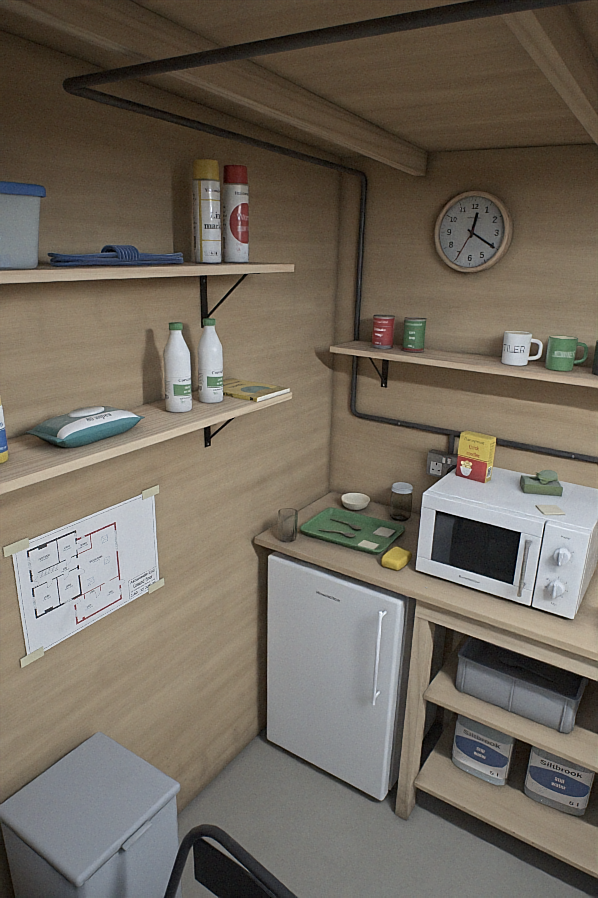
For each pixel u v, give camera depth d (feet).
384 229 6.877
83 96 3.792
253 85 4.024
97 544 5.043
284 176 6.150
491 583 5.718
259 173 5.825
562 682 6.484
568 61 3.091
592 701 6.244
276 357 6.649
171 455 5.581
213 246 4.849
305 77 4.226
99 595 5.170
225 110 5.212
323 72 4.101
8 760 4.717
